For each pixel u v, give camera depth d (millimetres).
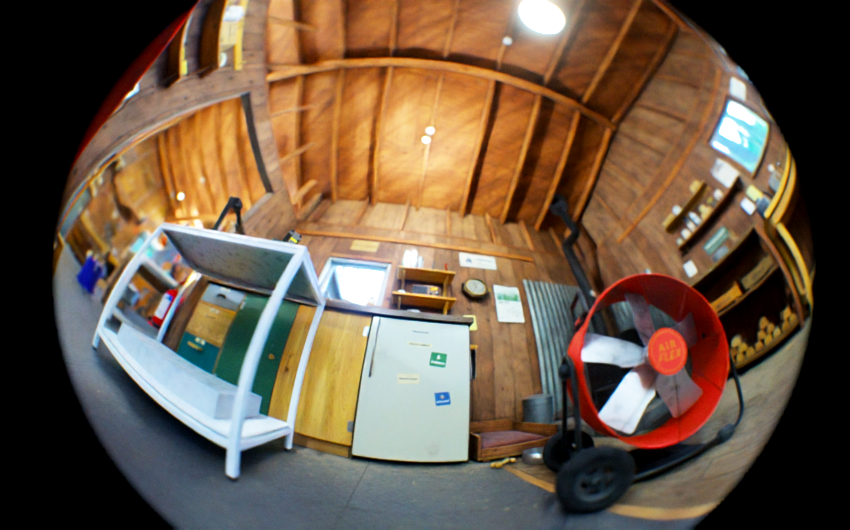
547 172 2547
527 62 1333
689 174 838
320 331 995
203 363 655
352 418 740
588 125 1915
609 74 1042
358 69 1553
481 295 1939
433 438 718
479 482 452
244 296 1010
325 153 2383
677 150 883
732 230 474
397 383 877
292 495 204
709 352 264
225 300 952
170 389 221
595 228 2568
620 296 648
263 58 581
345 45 1171
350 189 2806
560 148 2259
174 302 607
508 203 2816
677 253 1146
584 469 220
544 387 1422
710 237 735
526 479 418
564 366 547
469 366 1052
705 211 717
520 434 890
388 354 966
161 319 544
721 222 587
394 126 2195
